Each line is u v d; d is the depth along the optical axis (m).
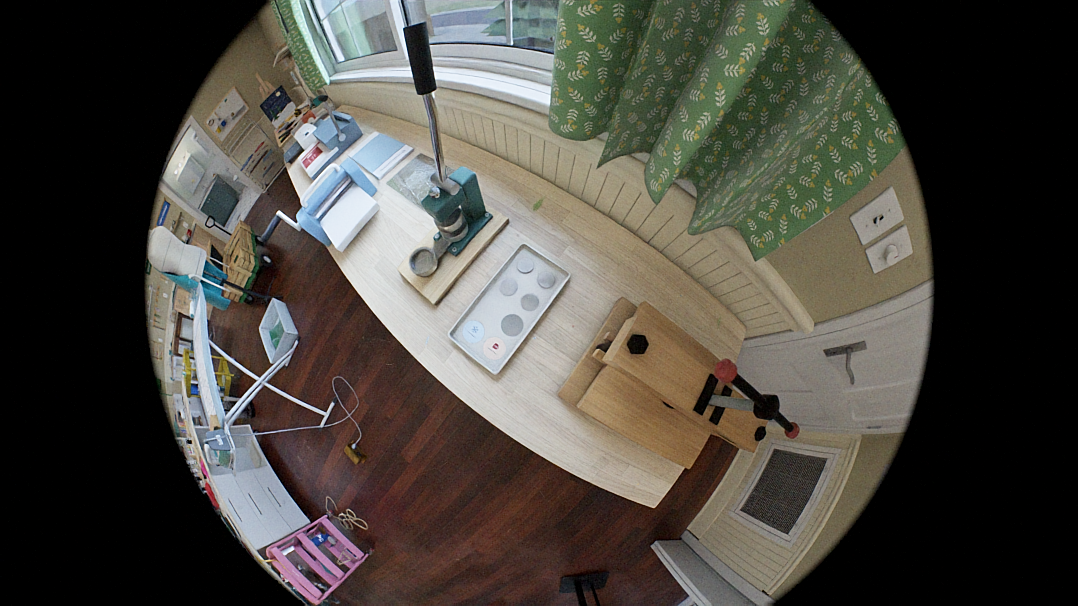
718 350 0.449
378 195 0.551
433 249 0.457
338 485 0.775
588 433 0.393
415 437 0.984
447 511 0.841
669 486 0.346
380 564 0.538
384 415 1.005
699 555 0.489
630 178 0.411
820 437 0.402
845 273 0.158
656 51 0.121
